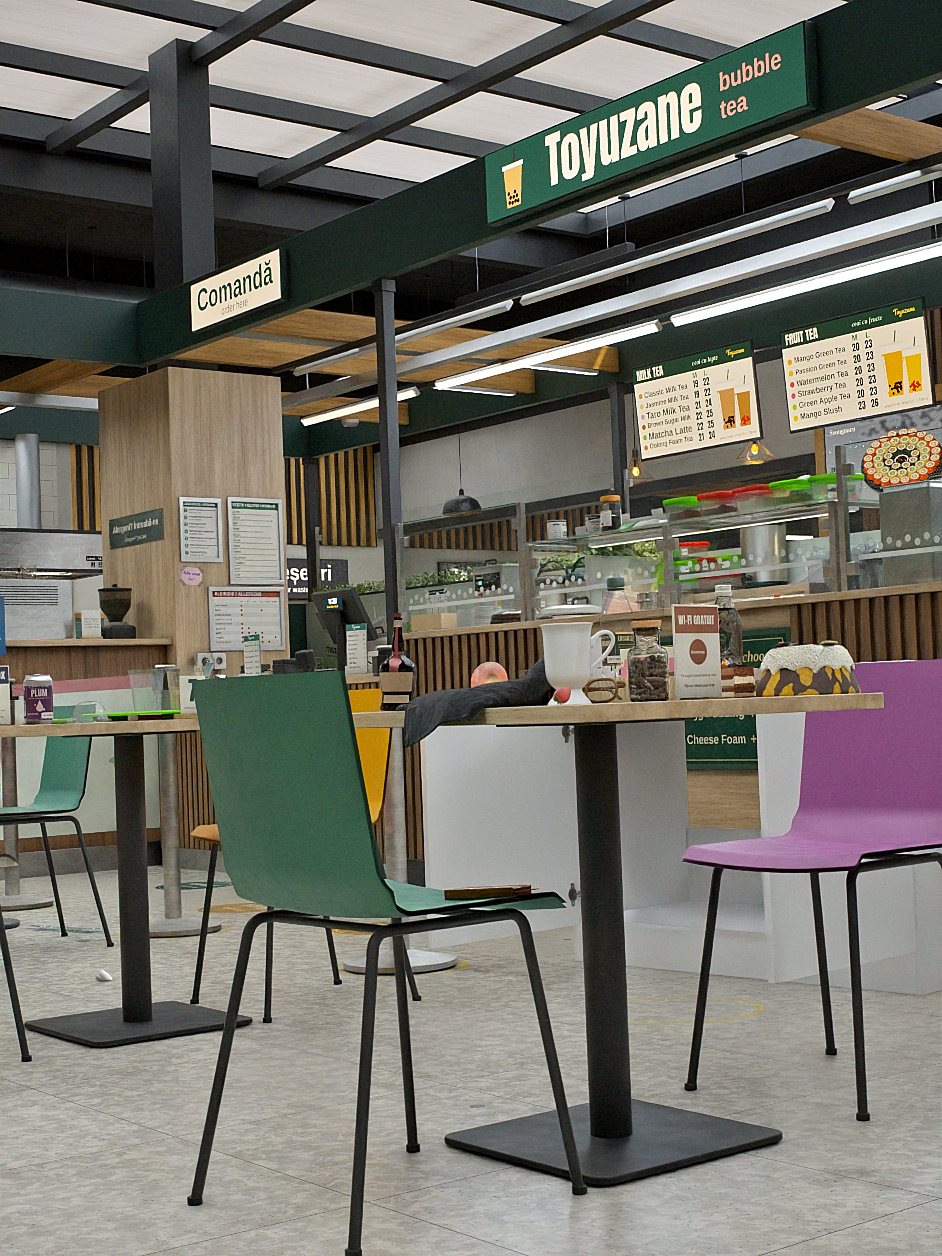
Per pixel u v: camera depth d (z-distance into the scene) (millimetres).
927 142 6417
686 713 2720
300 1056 3922
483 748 4981
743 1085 3455
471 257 13467
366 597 12196
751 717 5925
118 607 9383
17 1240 2599
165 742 6296
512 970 5077
